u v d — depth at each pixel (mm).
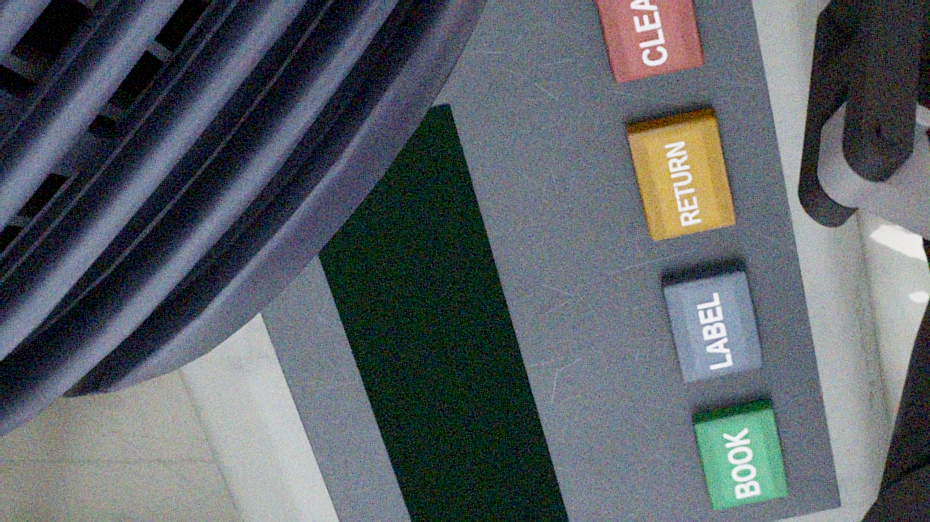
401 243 669
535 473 729
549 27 627
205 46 302
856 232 706
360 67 339
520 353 698
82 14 436
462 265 675
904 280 725
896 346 745
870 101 519
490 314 687
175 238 314
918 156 528
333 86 311
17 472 917
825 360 708
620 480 734
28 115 289
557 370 703
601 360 702
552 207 665
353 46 311
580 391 709
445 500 734
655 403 714
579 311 689
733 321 690
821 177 524
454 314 687
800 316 696
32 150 281
